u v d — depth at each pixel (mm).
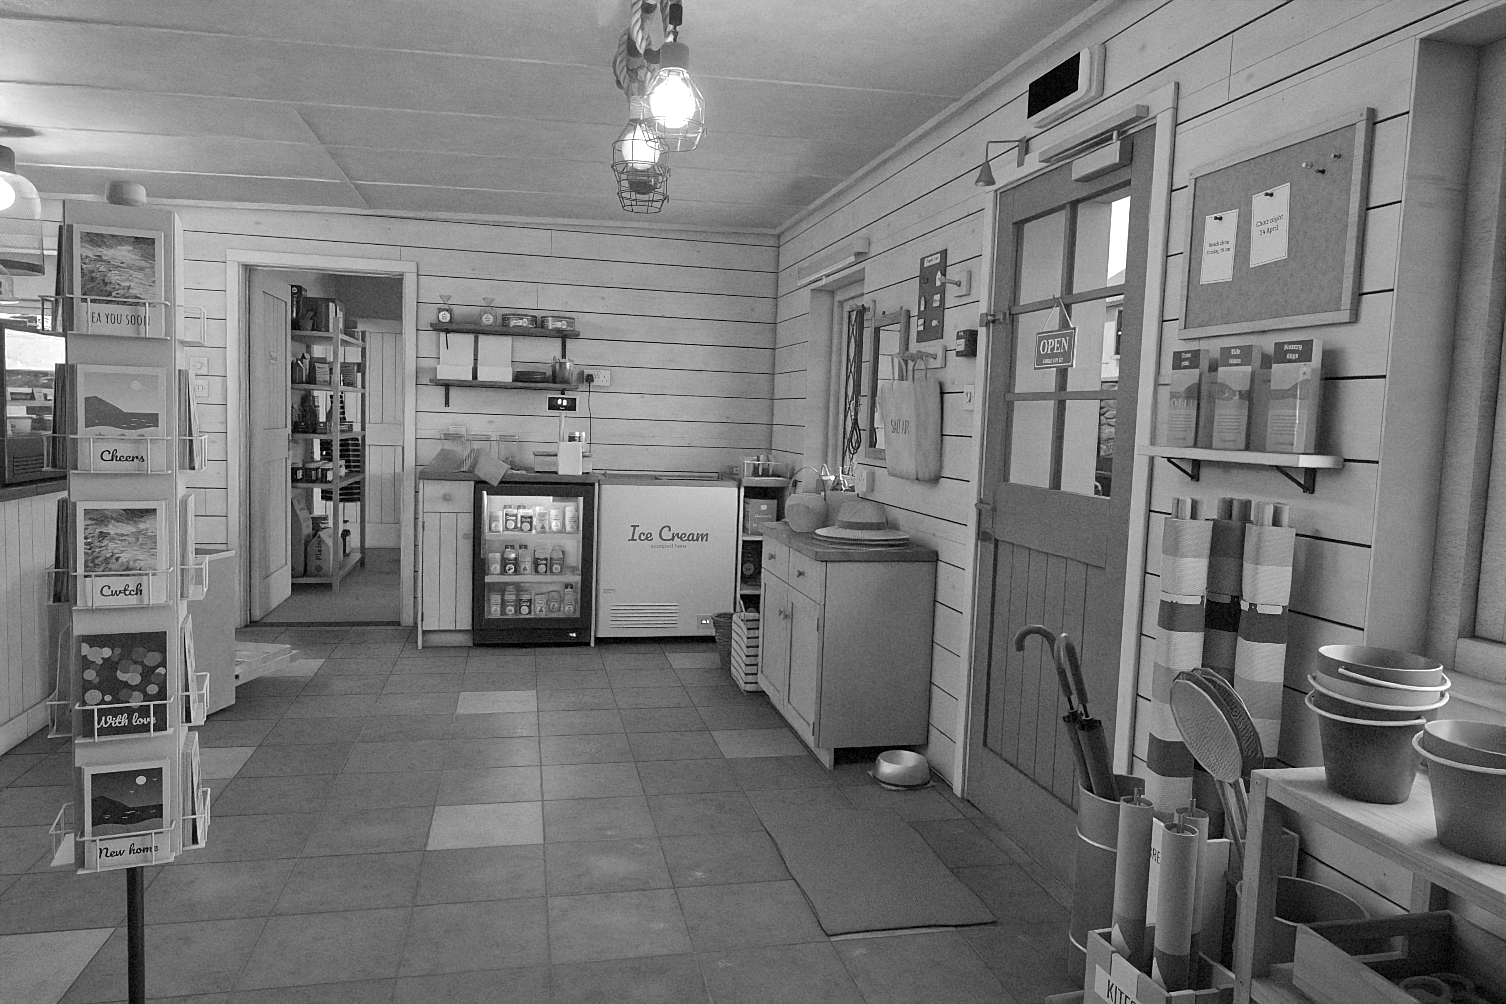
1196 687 1667
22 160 4493
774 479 5579
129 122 3876
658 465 6028
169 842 1650
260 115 3768
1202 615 1996
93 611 1596
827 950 2416
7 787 3221
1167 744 2015
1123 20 2594
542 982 2236
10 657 3567
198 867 2721
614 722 4129
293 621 5786
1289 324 1989
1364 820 1385
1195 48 2312
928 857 2937
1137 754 2481
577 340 5858
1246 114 2144
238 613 5560
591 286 5855
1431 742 1297
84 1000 2107
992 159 3324
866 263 4513
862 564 3624
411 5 2726
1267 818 1552
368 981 2217
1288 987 1551
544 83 3371
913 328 3956
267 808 3130
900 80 3311
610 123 3836
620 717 4204
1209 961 1742
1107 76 2662
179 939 2358
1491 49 1742
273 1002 2125
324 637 5423
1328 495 1908
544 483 5388
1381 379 1795
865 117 3731
